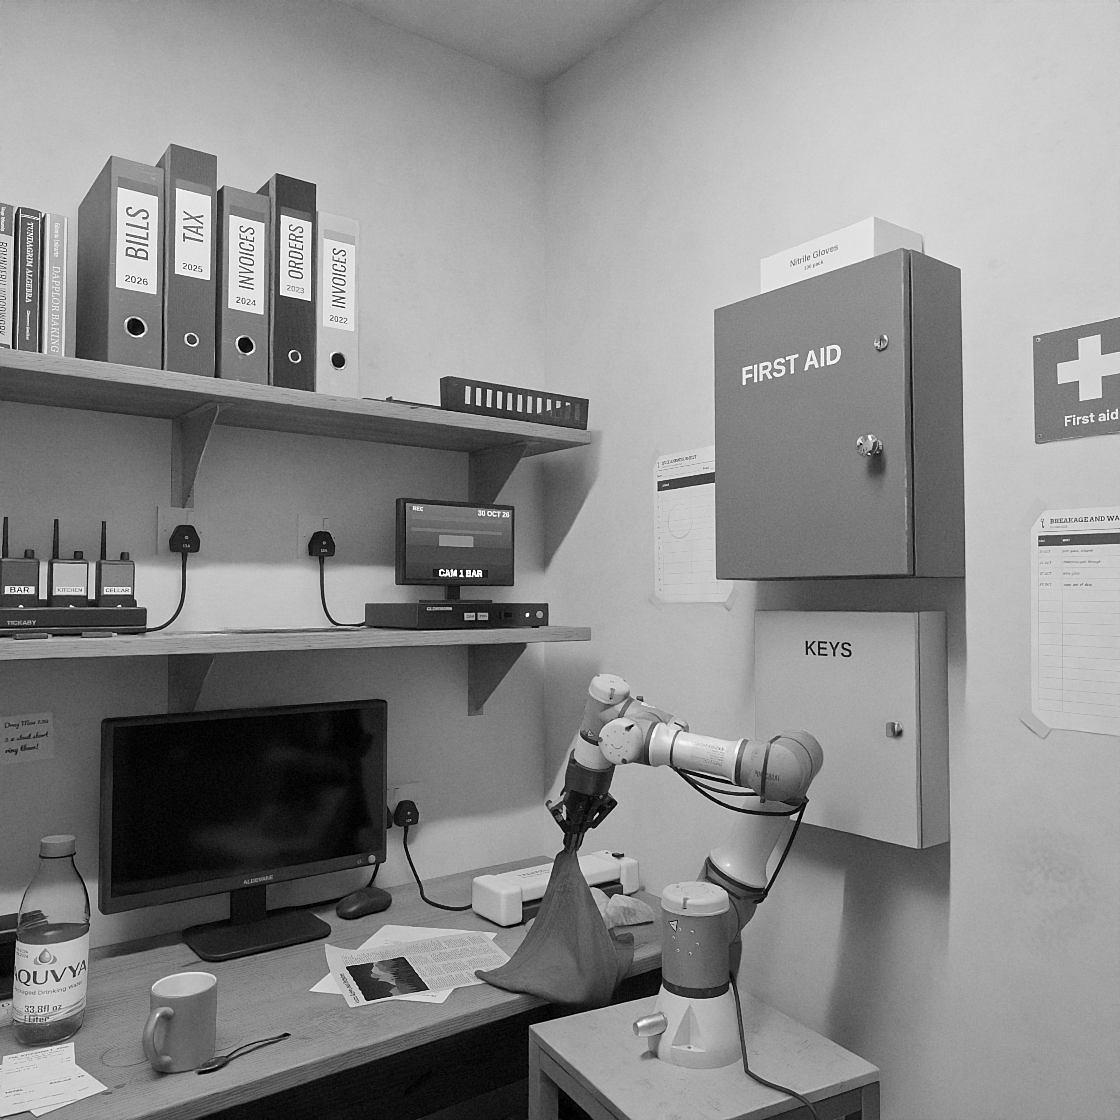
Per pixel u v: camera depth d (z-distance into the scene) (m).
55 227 1.438
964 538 1.389
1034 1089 1.293
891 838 1.378
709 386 1.806
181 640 1.459
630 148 2.003
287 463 1.838
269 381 1.576
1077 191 1.275
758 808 1.327
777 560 1.477
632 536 1.970
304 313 1.598
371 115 1.971
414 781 1.987
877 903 1.493
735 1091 1.145
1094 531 1.247
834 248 1.435
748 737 1.710
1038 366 1.308
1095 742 1.241
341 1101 1.804
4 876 1.527
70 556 1.600
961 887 1.383
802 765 1.224
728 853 1.345
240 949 1.547
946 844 1.403
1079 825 1.255
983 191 1.380
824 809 1.472
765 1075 1.184
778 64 1.689
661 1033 1.237
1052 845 1.282
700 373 1.825
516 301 2.185
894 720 1.379
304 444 1.860
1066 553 1.274
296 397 1.583
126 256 1.433
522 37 2.054
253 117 1.816
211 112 1.767
